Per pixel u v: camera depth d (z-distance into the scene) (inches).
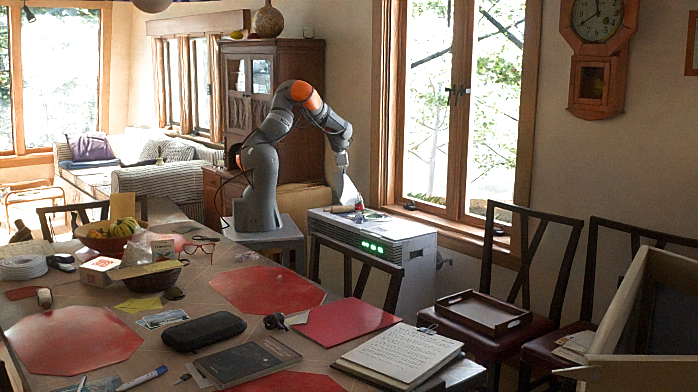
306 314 75.63
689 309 49.59
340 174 144.87
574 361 87.77
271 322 72.19
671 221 94.05
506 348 93.91
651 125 94.70
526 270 108.07
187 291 83.58
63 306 77.90
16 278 85.78
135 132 253.89
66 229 216.86
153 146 232.19
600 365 32.77
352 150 156.19
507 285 121.83
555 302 102.44
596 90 99.60
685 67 88.51
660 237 93.76
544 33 107.85
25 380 60.09
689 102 89.59
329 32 157.54
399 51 144.24
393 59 144.16
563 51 105.33
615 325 38.31
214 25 202.22
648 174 96.10
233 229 124.11
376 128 146.63
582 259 107.58
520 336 96.85
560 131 107.90
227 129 177.23
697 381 32.73
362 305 78.72
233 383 59.56
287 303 79.67
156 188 194.20
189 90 236.28
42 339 68.46
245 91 165.95
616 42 93.48
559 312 102.59
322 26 159.59
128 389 58.71
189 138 232.09
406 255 122.40
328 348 67.48
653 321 52.79
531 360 92.61
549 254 113.00
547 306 114.76
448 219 138.55
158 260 86.93
